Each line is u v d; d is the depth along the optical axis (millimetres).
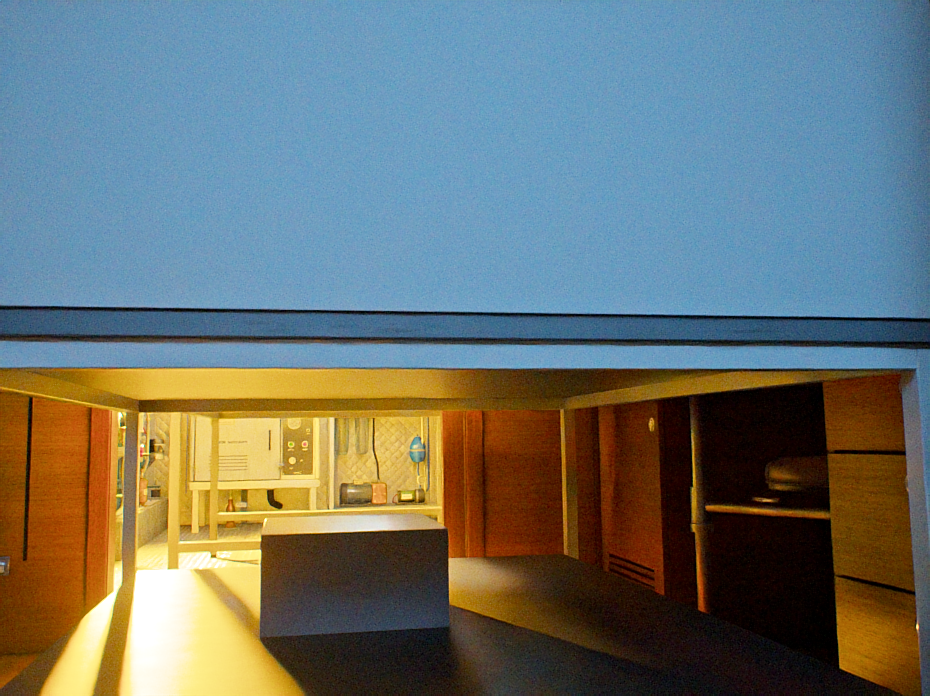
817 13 1150
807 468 1875
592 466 2791
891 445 1434
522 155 1050
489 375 1631
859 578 1598
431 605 1616
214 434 4382
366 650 1448
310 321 986
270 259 979
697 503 2270
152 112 971
